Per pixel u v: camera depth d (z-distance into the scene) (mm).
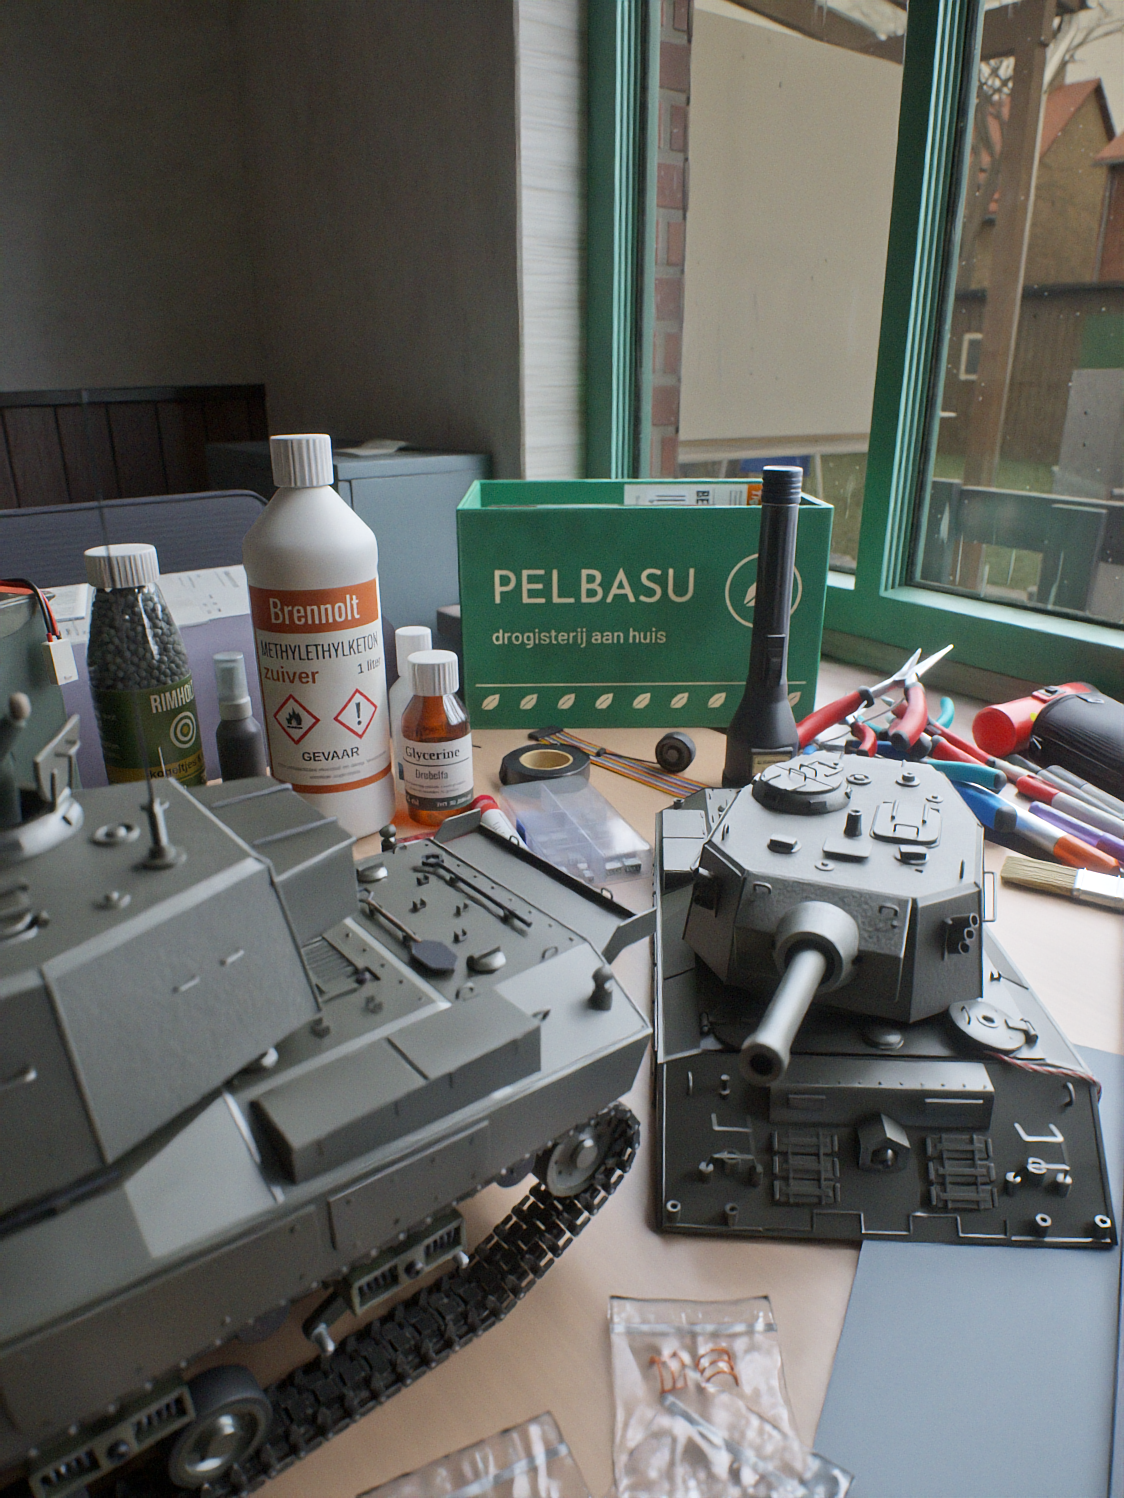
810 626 842
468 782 686
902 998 387
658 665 854
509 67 1147
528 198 1205
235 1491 268
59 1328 206
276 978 267
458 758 671
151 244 1842
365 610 621
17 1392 203
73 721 280
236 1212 235
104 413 1883
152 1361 225
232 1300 236
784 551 666
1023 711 792
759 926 382
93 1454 233
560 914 368
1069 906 577
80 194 1745
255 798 314
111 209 1783
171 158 1814
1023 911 573
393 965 318
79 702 725
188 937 242
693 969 440
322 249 1676
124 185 1783
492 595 828
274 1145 252
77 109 1699
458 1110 277
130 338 1874
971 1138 359
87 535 1071
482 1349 315
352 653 621
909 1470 271
